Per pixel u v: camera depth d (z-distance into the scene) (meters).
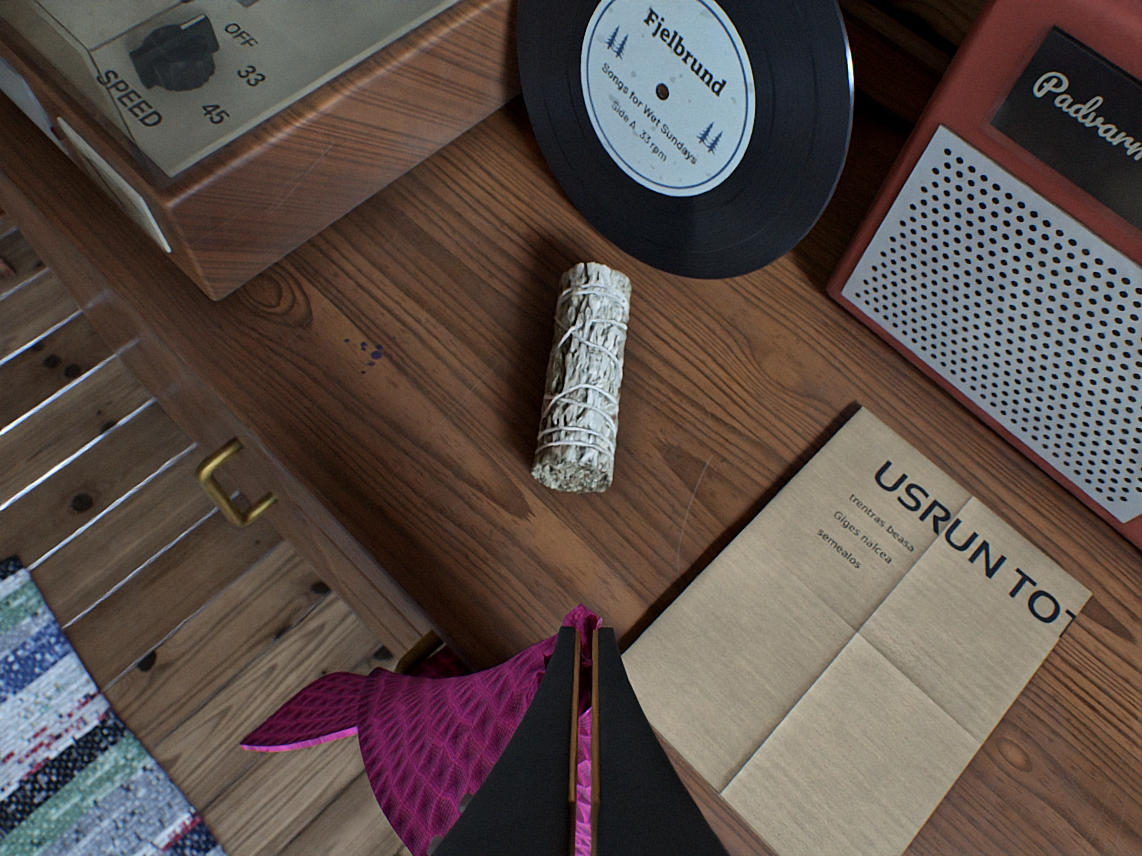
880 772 0.349
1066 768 0.358
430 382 0.415
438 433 0.404
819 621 0.374
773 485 0.404
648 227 0.427
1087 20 0.272
